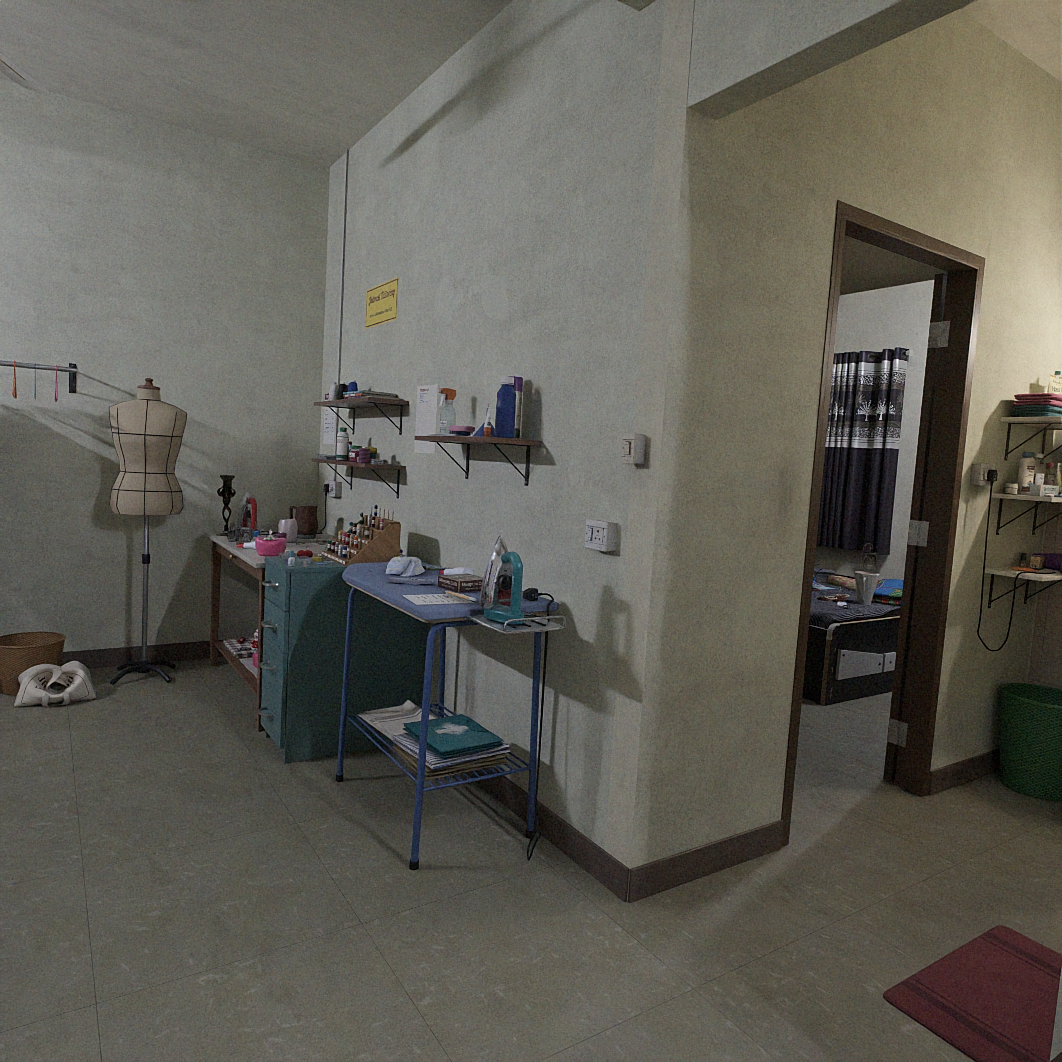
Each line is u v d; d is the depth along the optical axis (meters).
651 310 2.084
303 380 4.465
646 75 2.106
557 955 1.904
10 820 2.400
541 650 2.534
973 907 2.235
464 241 3.009
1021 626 3.329
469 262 2.973
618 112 2.208
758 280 2.191
